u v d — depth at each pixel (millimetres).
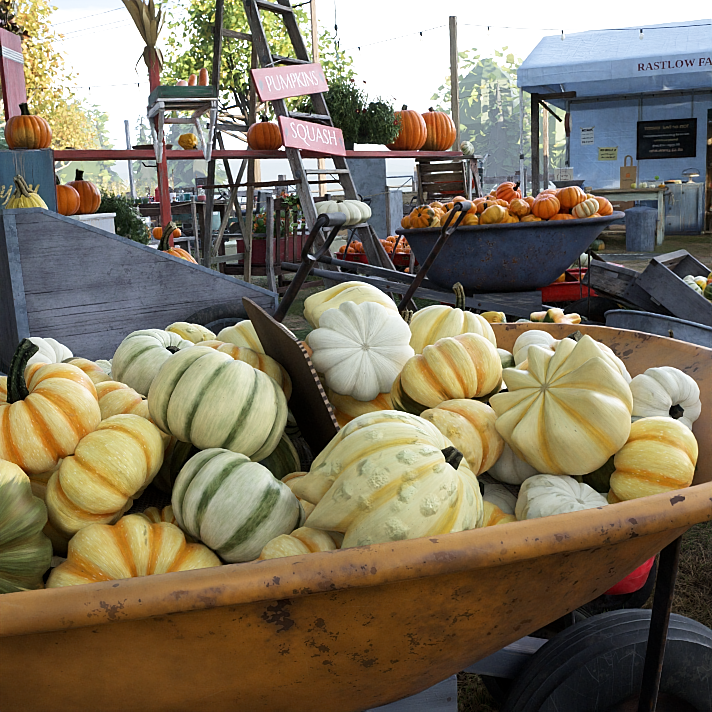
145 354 786
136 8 3738
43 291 2298
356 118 4958
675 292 3029
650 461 575
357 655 530
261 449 610
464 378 669
